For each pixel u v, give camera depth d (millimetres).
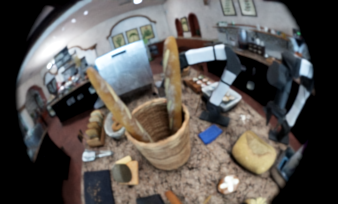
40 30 921
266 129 411
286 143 237
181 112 423
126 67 843
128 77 885
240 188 233
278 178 121
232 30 2175
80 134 619
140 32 6206
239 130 503
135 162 487
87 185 329
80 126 2411
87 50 5510
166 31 6548
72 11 1642
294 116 189
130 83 913
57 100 2456
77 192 716
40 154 529
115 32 5683
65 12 1488
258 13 1065
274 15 681
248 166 274
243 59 2043
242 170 307
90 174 408
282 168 152
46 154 704
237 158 340
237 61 357
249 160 278
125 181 339
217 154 440
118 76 854
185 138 364
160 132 585
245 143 331
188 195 301
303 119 422
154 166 469
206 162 424
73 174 1054
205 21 3057
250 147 303
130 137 340
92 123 678
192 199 277
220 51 388
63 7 1098
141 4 4490
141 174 435
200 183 339
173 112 408
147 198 311
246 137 348
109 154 549
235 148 365
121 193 332
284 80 146
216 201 231
